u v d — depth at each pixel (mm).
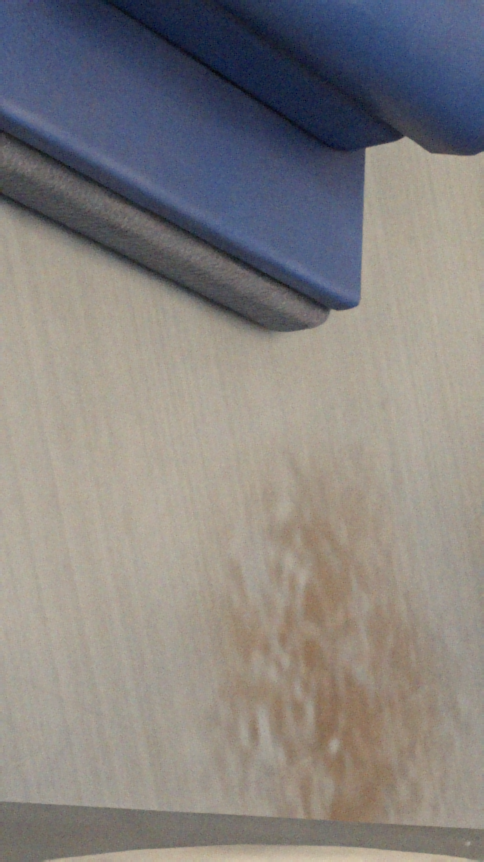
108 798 303
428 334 400
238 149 317
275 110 325
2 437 293
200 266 321
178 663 321
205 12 292
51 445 302
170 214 305
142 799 310
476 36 308
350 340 376
